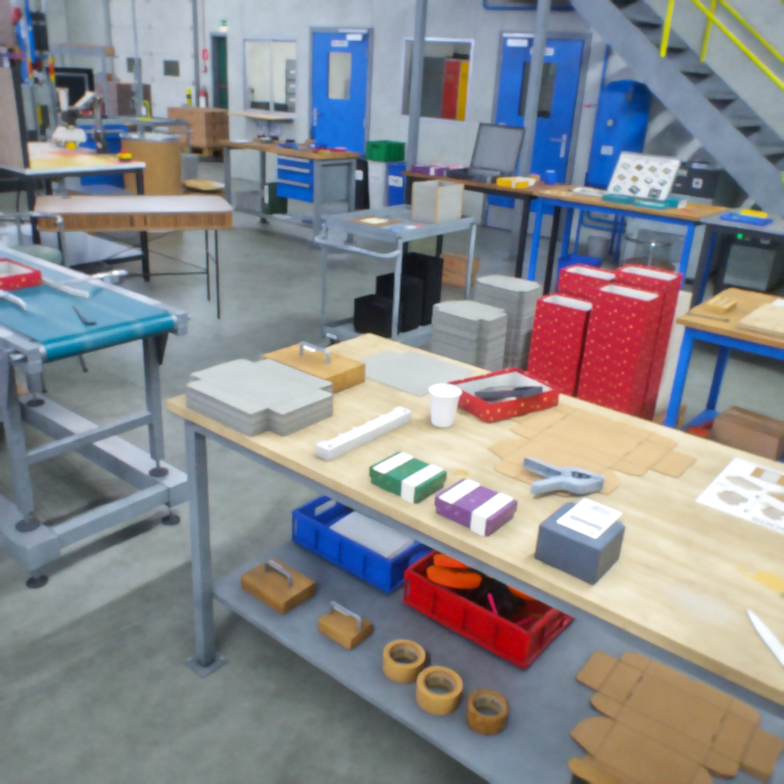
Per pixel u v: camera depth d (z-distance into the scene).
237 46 10.841
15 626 2.409
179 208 4.999
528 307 4.103
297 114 10.479
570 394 3.559
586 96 7.934
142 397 4.061
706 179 6.686
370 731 2.105
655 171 5.463
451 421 1.915
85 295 2.634
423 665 1.954
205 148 13.271
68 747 2.003
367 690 1.905
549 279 6.243
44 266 3.011
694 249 6.893
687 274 6.991
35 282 2.743
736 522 1.573
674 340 3.710
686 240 4.987
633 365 3.327
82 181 7.833
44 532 2.536
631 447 1.864
